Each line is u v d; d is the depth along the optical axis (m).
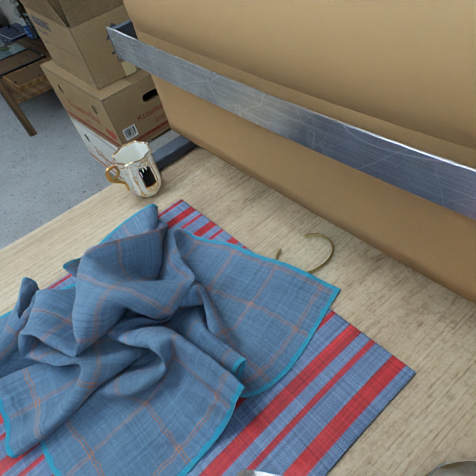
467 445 0.315
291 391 0.358
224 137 0.469
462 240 0.295
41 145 2.506
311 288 0.421
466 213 0.254
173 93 0.504
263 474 0.321
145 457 0.346
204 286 0.447
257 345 0.390
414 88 0.252
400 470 0.311
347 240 0.457
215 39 0.372
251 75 0.366
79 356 0.375
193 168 0.601
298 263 0.449
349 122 0.308
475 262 0.298
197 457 0.338
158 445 0.350
